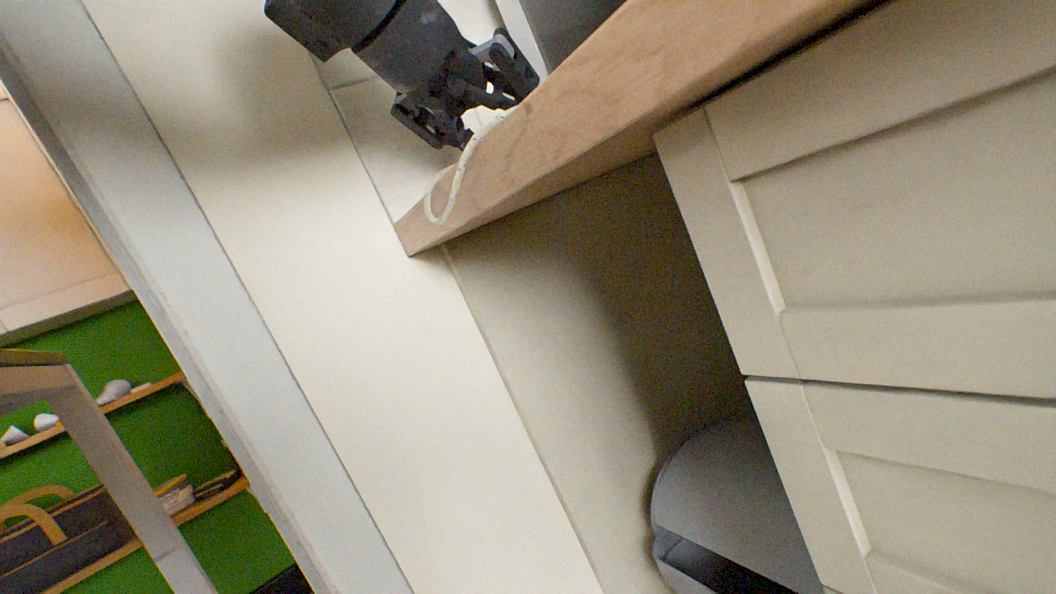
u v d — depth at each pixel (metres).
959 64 0.154
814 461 0.270
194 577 0.676
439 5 0.397
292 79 0.528
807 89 0.191
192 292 0.464
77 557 1.363
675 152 0.253
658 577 0.702
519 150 0.291
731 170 0.232
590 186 0.676
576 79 0.228
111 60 0.454
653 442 0.708
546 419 0.629
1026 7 0.139
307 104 0.534
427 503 0.576
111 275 1.417
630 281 0.701
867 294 0.215
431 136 0.494
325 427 0.528
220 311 0.476
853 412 0.237
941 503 0.231
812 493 0.282
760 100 0.207
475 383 0.610
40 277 1.356
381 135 0.563
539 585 0.638
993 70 0.149
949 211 0.179
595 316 0.671
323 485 0.512
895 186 0.189
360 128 0.552
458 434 0.597
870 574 0.275
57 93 0.428
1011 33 0.143
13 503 1.448
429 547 0.574
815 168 0.209
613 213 0.692
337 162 0.545
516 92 0.456
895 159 0.185
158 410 1.614
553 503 0.653
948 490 0.226
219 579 1.672
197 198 0.484
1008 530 0.213
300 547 0.512
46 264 1.362
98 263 1.411
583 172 0.423
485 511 0.608
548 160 0.273
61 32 0.434
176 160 0.478
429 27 0.384
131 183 0.447
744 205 0.240
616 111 0.217
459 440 0.597
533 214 0.633
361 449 0.544
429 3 0.384
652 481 0.704
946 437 0.207
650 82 0.196
